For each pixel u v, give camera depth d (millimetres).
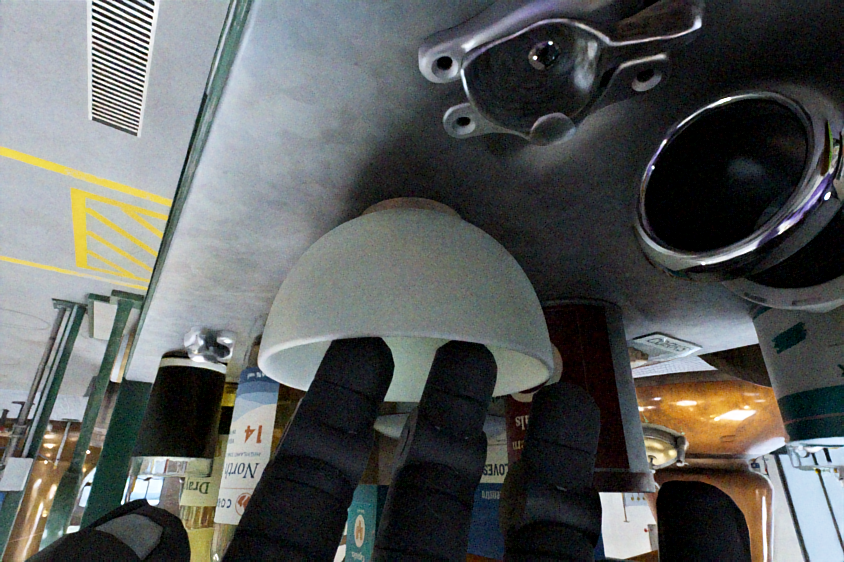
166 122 1469
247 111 147
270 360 172
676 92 138
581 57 112
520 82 121
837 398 241
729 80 133
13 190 1832
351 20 118
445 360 152
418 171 174
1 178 1759
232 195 191
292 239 225
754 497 4623
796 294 144
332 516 116
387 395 235
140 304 2887
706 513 112
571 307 287
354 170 174
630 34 106
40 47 1218
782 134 136
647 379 4819
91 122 1474
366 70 132
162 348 419
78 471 2436
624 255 236
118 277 2618
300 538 108
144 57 1243
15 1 1101
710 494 115
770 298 151
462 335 132
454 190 185
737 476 4711
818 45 122
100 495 506
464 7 114
